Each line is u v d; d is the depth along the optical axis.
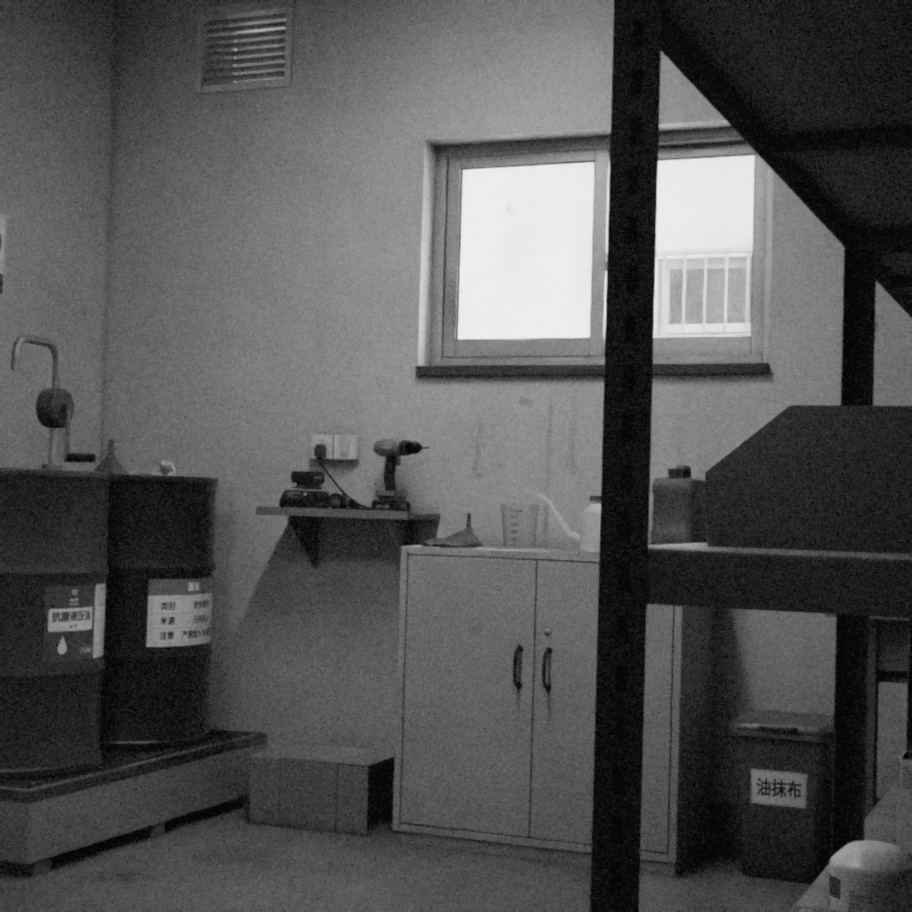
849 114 1.651
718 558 1.165
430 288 5.435
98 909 3.971
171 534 5.084
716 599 1.165
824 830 4.520
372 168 5.442
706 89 1.475
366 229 5.441
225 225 5.660
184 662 5.118
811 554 1.155
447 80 5.346
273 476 5.541
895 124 1.687
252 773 5.074
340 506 5.178
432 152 5.434
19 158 5.366
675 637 4.531
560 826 4.640
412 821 4.823
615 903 1.182
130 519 5.027
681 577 1.176
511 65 5.258
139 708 5.021
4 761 4.438
